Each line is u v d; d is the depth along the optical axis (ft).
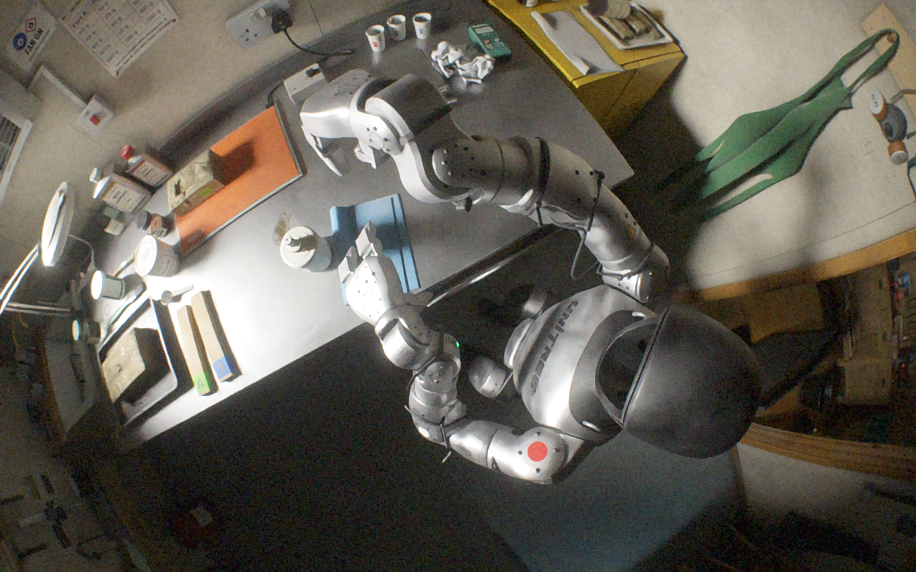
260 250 1.980
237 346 1.863
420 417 1.417
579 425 1.074
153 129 1.813
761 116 1.708
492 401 4.581
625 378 0.919
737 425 0.475
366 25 2.206
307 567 3.967
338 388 4.626
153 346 1.841
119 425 1.624
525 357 1.637
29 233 1.076
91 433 2.217
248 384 1.817
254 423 4.500
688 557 3.765
